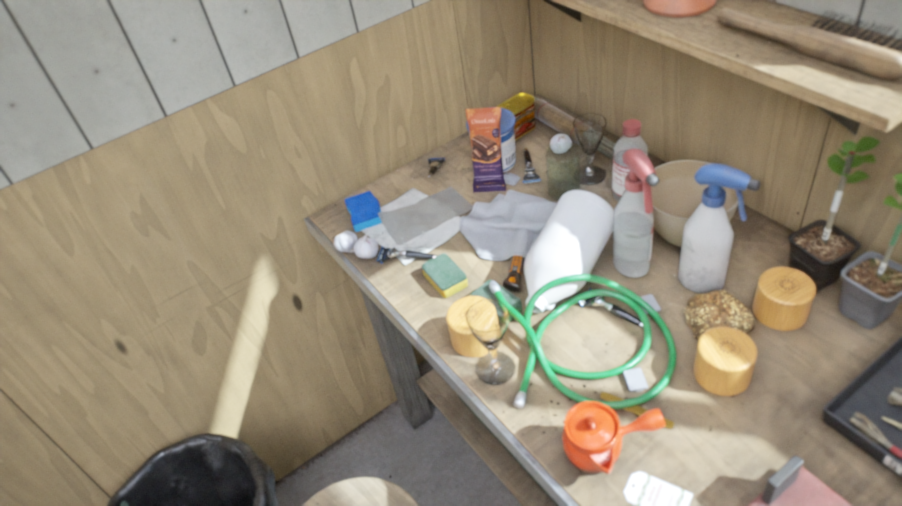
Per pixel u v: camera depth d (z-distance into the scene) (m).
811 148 1.242
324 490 1.383
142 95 1.276
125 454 1.687
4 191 1.221
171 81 1.295
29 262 1.310
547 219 1.455
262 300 1.694
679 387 1.143
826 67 0.987
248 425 1.889
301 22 1.387
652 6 1.175
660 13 1.164
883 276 1.138
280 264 1.670
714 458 1.045
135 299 1.485
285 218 1.609
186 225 1.467
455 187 1.616
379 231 1.537
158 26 1.232
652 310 1.240
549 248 1.254
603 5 1.227
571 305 1.284
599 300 1.276
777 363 1.150
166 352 1.604
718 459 1.043
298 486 2.062
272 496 1.578
